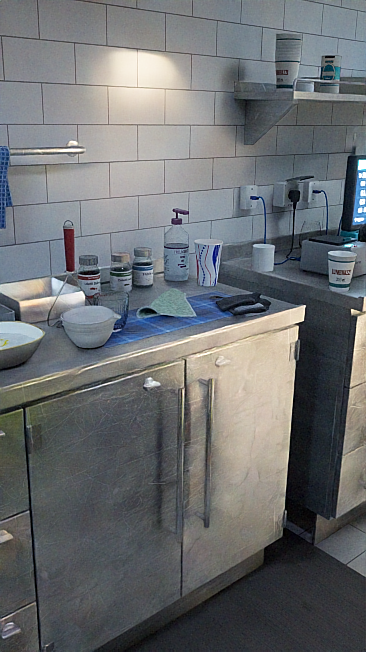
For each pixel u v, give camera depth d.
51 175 1.764
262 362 1.706
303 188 2.477
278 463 1.874
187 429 1.577
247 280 2.176
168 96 1.956
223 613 1.877
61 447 1.335
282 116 2.081
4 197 1.598
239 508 1.803
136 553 1.568
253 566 2.055
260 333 1.646
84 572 1.469
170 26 1.897
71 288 1.697
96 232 1.907
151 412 1.482
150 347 1.408
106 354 1.378
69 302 1.622
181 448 1.510
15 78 1.631
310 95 1.991
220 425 1.657
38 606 1.405
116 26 1.781
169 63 1.928
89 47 1.743
